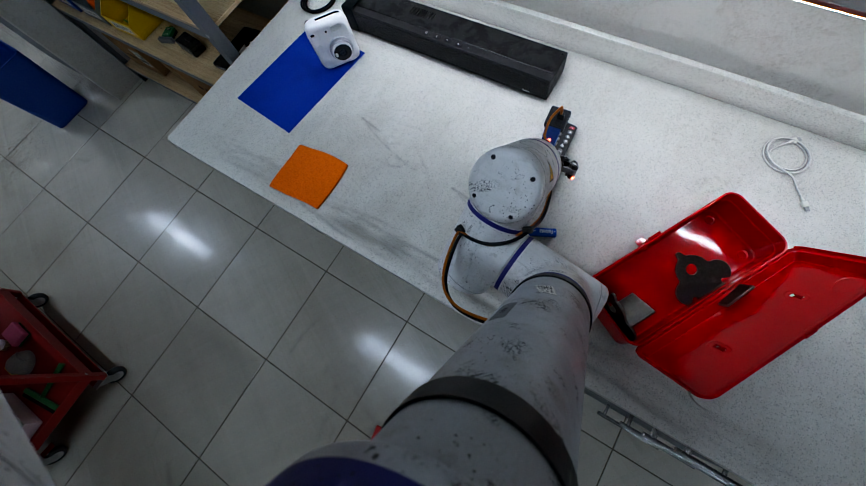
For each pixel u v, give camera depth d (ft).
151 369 5.069
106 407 4.967
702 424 1.860
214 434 4.674
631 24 2.445
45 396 4.510
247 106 2.964
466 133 2.616
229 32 4.745
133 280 5.580
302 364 4.833
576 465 0.574
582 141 2.481
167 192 6.056
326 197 2.576
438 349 4.683
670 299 2.070
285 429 4.589
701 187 2.272
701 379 1.546
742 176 2.263
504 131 2.583
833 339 1.910
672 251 2.157
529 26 2.750
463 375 0.601
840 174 2.191
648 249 2.178
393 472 0.319
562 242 2.267
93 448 4.804
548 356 0.727
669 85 2.541
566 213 2.326
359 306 4.999
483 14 2.881
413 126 2.693
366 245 2.425
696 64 2.344
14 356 4.616
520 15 2.708
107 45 6.325
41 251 5.984
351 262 5.226
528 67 2.491
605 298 1.561
